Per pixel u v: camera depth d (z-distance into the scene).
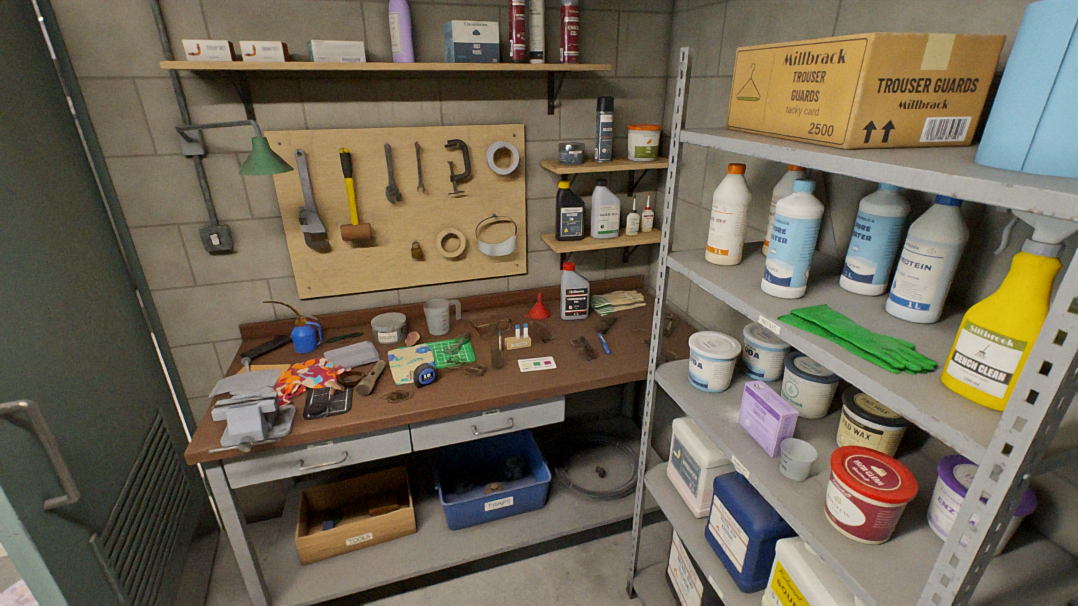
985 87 0.826
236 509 1.401
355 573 1.698
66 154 1.358
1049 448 0.613
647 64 1.888
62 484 1.033
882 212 0.979
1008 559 0.866
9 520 0.953
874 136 0.825
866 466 0.907
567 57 1.656
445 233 1.836
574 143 1.817
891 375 0.765
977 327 0.684
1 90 1.125
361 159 1.693
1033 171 0.618
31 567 1.001
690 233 1.903
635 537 1.705
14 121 1.153
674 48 1.861
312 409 1.401
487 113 1.780
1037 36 0.602
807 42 0.895
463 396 1.482
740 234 1.187
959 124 0.845
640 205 2.110
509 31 1.579
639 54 1.864
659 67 1.906
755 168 1.525
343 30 1.555
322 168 1.667
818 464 1.081
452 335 1.837
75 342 1.250
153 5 1.379
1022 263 0.633
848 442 1.095
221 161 1.590
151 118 1.493
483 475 2.111
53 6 1.337
